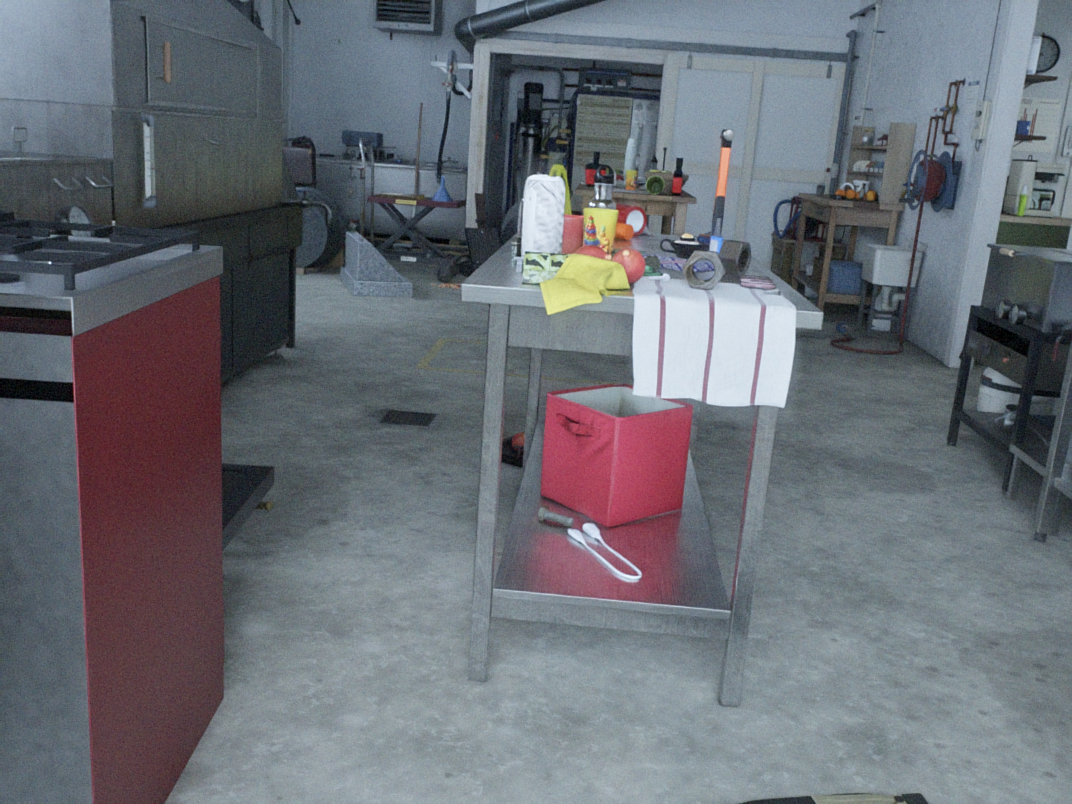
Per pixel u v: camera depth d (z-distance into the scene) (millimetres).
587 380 5001
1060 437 3143
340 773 1824
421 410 4247
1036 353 3551
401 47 11426
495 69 10005
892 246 6970
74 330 1241
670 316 1886
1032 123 7834
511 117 11532
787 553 2991
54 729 1376
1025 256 3716
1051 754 2046
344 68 11525
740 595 2072
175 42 3505
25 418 1266
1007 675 2356
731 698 2130
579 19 9230
